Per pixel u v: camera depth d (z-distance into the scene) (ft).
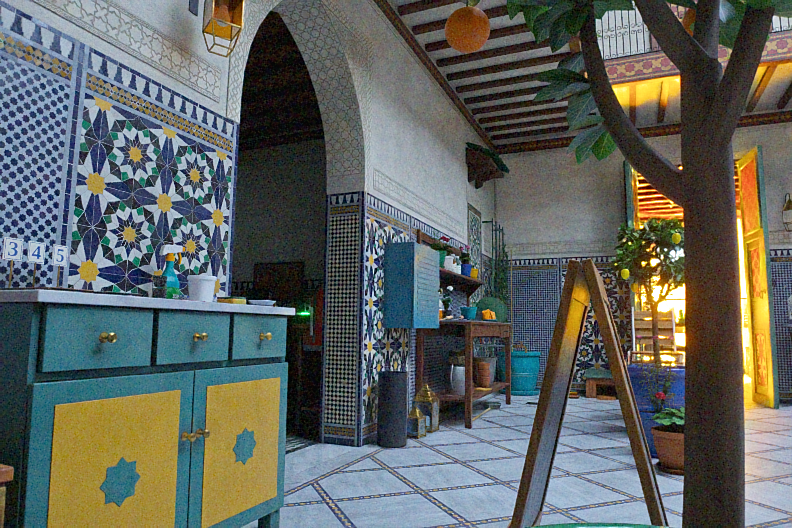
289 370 18.911
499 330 17.171
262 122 20.853
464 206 19.497
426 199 15.803
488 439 12.386
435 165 16.668
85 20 5.825
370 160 12.379
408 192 14.486
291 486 8.496
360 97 12.016
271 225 21.624
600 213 22.113
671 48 1.632
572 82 1.983
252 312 6.130
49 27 5.441
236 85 8.140
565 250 22.516
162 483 4.900
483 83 18.597
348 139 12.234
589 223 22.249
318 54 11.564
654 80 17.843
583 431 13.462
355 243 11.981
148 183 6.568
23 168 5.168
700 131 1.561
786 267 19.215
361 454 10.760
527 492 3.724
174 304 5.071
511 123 22.332
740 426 1.405
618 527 2.309
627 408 3.526
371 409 11.983
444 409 16.616
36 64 5.309
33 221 5.245
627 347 21.117
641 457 3.458
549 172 23.164
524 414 16.133
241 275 21.964
